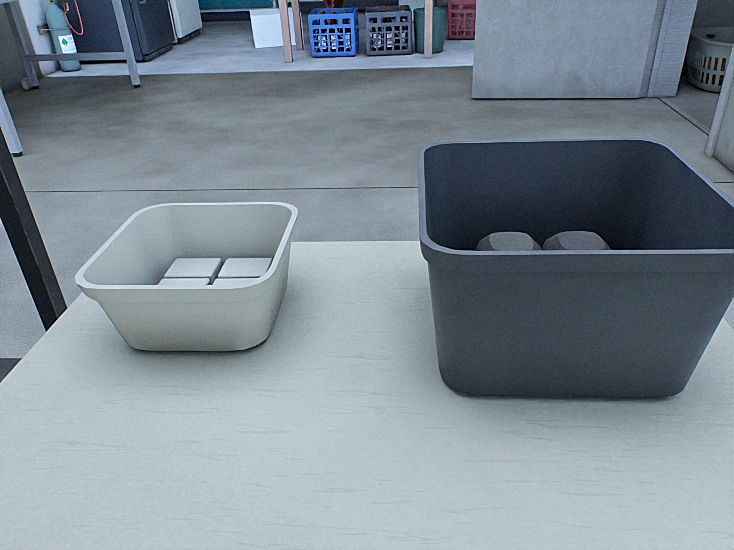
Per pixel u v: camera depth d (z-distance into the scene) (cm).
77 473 36.0
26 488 35.2
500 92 335.0
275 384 42.1
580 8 307.2
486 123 300.1
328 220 209.9
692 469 34.4
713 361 42.4
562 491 33.4
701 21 352.5
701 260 31.8
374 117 317.6
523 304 34.7
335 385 41.8
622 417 38.1
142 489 34.7
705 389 40.0
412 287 52.5
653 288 33.5
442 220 51.2
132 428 39.0
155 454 37.0
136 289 40.7
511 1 310.8
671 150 45.0
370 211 215.0
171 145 290.2
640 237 48.9
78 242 202.9
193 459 36.5
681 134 272.5
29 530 32.7
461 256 32.7
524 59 324.1
